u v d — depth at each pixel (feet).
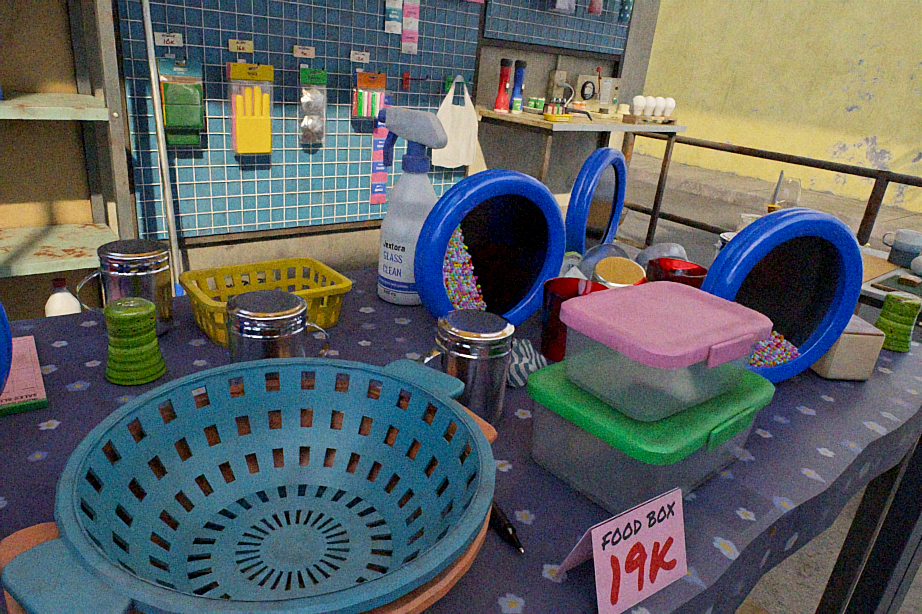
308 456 1.492
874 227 17.277
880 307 5.997
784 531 1.708
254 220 7.071
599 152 3.200
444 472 1.306
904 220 17.952
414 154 2.578
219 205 6.763
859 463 2.015
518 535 1.473
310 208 7.445
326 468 1.449
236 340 1.776
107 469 1.141
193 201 6.576
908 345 2.780
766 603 4.668
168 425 1.309
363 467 1.437
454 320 1.827
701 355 1.463
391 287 2.709
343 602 0.856
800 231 2.077
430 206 2.625
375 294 2.829
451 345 1.774
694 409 1.624
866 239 8.358
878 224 17.192
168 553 1.168
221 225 6.852
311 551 1.246
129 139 6.138
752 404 1.670
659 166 23.810
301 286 2.657
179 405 1.336
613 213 3.607
